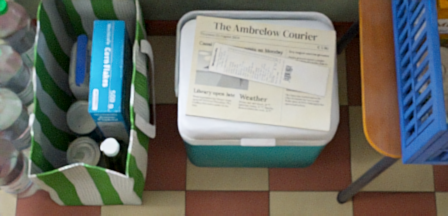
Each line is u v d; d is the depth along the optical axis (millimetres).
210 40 1430
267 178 1686
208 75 1409
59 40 1666
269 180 1686
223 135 1406
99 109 1427
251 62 1417
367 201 1675
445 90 1154
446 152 1179
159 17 1697
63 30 1686
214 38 1431
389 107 1276
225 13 1575
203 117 1392
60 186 1495
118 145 1464
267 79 1407
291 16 1581
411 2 1193
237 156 1574
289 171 1692
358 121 1730
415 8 1271
